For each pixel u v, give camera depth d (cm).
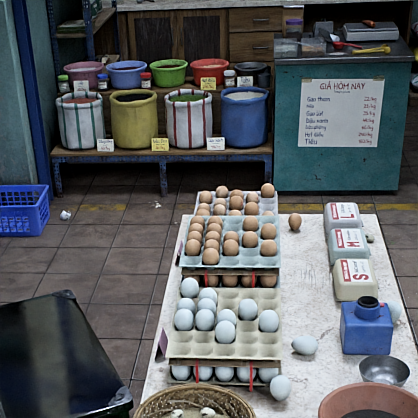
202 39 592.2
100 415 238.9
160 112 479.1
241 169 506.4
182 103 443.2
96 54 608.6
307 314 193.7
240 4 574.3
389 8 615.9
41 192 449.6
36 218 426.8
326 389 166.6
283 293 203.5
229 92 459.1
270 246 190.4
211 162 492.5
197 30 589.1
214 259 188.5
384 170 446.8
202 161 492.8
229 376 167.0
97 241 423.4
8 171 450.6
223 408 157.6
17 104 428.4
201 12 582.0
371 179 450.6
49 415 237.4
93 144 466.3
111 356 324.9
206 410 153.7
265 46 589.5
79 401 242.7
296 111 434.8
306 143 443.8
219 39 590.7
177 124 451.6
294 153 447.9
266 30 583.3
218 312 179.6
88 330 279.0
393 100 425.1
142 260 400.3
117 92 466.0
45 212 445.7
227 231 207.6
